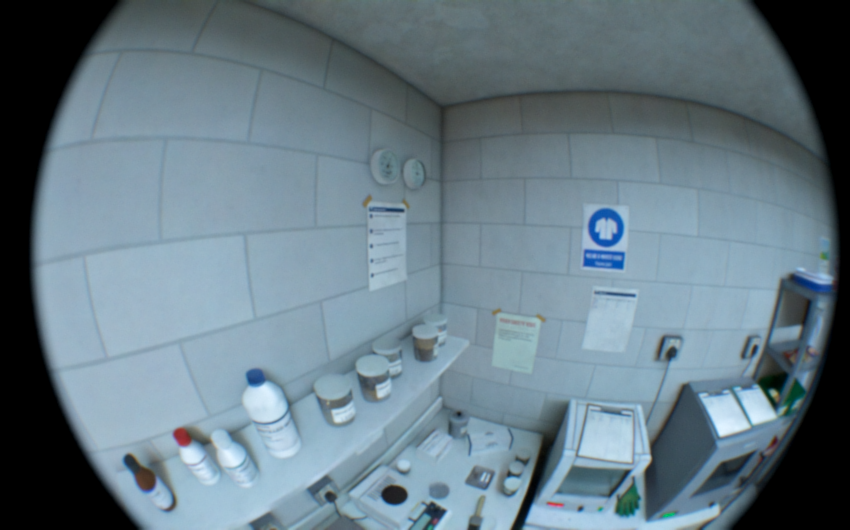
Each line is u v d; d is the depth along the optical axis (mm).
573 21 416
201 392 320
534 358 1051
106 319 143
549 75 744
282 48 415
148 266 246
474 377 1222
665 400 706
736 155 446
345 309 724
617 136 769
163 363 253
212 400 340
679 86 489
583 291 922
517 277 1063
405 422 1042
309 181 582
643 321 788
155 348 242
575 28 443
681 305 689
